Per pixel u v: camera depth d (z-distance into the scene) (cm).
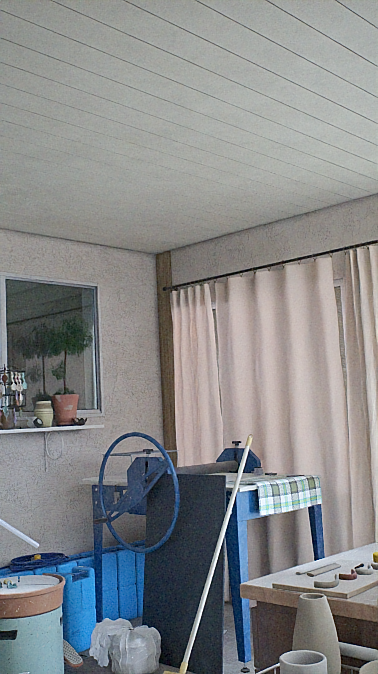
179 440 518.5
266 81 275.8
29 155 340.0
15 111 291.4
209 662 356.1
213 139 331.3
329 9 228.2
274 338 468.2
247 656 360.2
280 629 171.2
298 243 466.1
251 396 480.2
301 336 450.9
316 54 256.7
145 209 437.2
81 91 276.6
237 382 480.3
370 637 154.8
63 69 258.6
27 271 474.7
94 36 237.4
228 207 441.8
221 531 353.7
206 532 370.2
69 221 455.4
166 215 452.5
